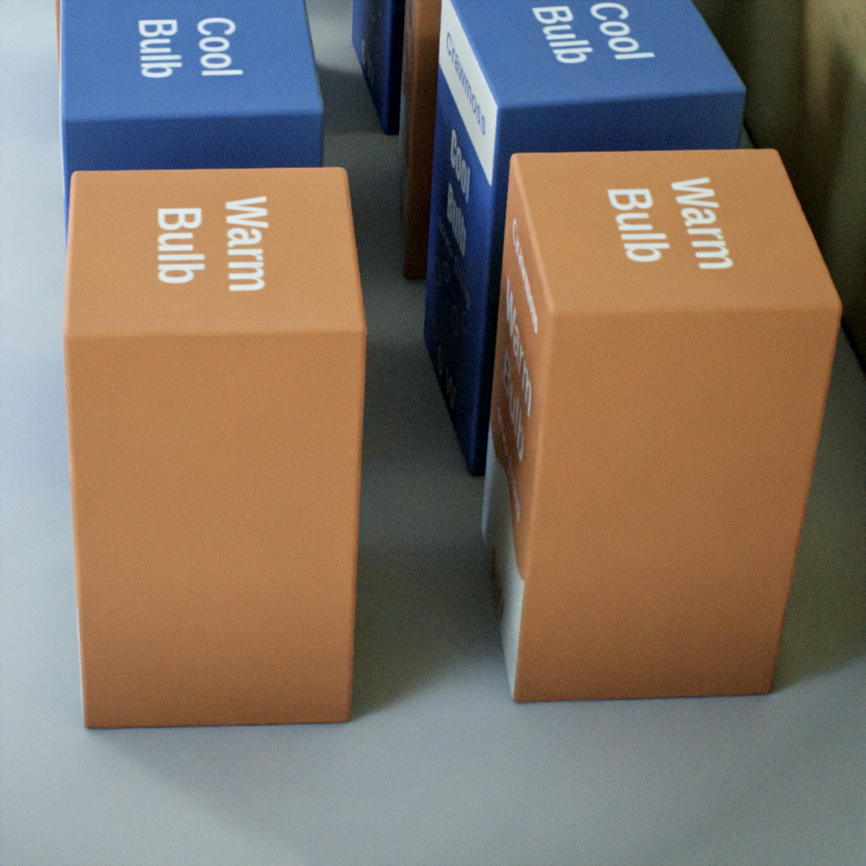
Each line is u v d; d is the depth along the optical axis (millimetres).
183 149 549
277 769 528
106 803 519
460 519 600
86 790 522
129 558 507
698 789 525
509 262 536
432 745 535
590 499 510
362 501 605
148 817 516
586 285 488
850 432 631
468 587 579
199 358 477
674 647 538
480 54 568
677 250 500
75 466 492
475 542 592
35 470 614
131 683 529
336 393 484
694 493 511
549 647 535
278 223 506
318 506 501
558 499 510
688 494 511
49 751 532
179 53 567
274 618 520
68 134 544
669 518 515
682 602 530
